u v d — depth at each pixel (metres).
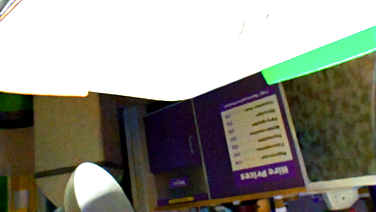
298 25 0.522
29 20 0.381
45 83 0.591
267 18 0.262
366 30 0.707
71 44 0.450
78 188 0.132
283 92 1.133
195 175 2.601
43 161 1.728
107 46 0.472
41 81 0.580
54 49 0.456
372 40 0.701
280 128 2.174
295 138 1.087
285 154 2.129
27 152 2.242
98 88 0.657
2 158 2.120
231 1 0.425
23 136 2.258
